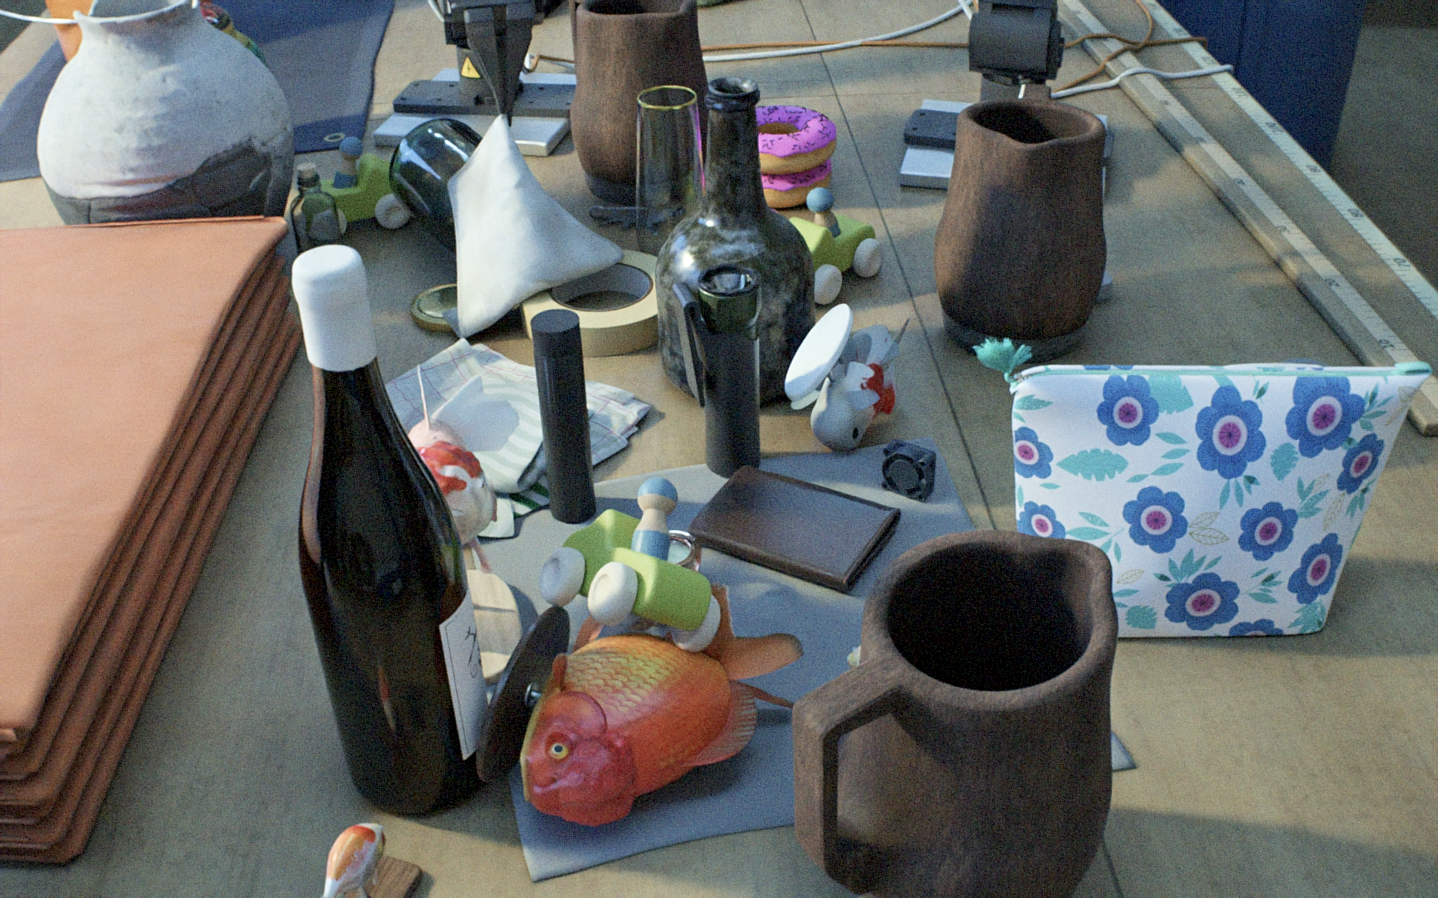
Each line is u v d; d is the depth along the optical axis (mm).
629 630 877
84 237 1097
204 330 972
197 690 841
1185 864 722
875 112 1525
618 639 772
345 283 611
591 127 1308
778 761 788
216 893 719
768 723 812
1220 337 1141
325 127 1531
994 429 1042
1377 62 3426
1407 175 2879
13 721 681
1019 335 1091
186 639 877
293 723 818
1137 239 1280
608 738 727
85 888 721
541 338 886
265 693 838
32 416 887
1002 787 601
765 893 717
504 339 1159
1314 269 1206
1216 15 2488
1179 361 1112
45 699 698
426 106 1509
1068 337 1105
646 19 1248
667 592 742
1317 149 2695
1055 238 1044
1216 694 820
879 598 630
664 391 1091
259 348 1058
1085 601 641
